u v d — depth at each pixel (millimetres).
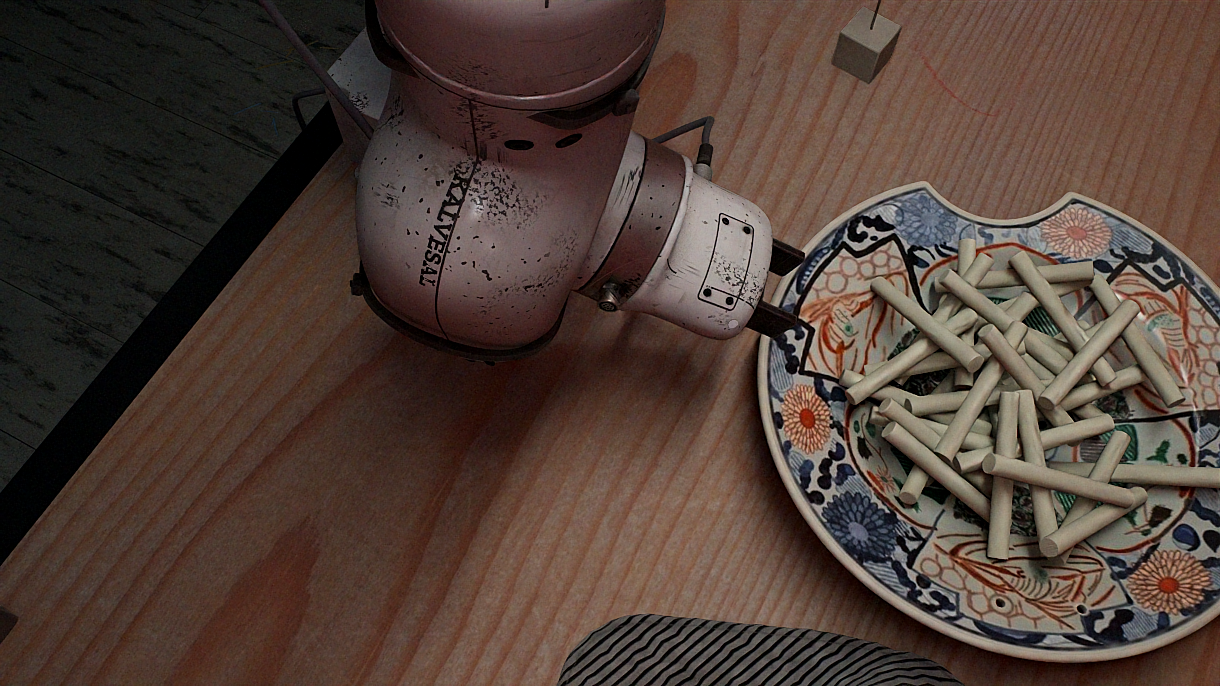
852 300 543
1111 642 454
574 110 266
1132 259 553
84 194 1623
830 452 501
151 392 563
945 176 635
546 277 328
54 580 514
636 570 519
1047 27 695
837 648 496
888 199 564
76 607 508
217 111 1703
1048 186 633
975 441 502
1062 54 684
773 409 505
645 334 582
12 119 1693
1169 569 475
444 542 525
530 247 315
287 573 517
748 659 494
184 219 1601
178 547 523
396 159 312
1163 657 500
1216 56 684
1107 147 647
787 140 648
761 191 629
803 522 531
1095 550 489
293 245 608
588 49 233
